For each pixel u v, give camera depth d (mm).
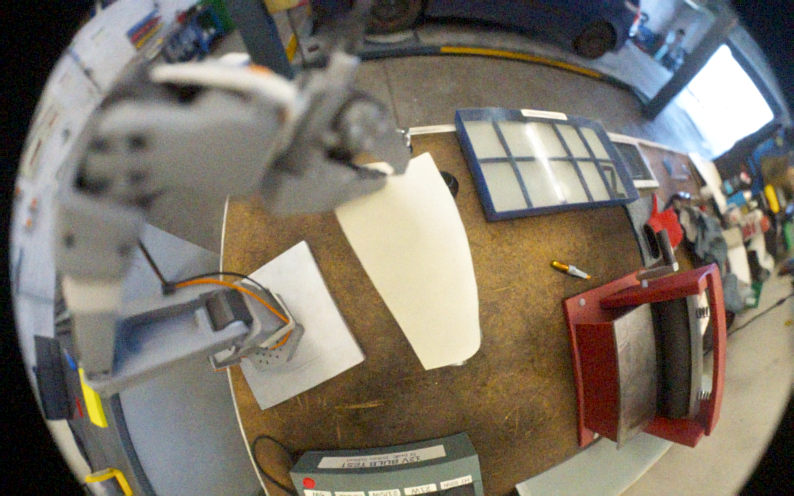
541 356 279
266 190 88
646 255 316
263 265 302
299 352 258
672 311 167
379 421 253
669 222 307
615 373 193
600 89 1786
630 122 1665
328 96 69
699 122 2435
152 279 194
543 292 304
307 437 239
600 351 224
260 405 233
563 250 322
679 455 100
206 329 119
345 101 75
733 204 338
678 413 122
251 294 171
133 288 156
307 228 319
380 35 1531
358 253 190
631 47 3057
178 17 1112
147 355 72
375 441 244
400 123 1409
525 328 290
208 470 161
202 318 121
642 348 187
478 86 1564
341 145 93
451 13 1388
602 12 1020
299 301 275
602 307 280
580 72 1775
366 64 1621
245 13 603
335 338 265
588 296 291
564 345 283
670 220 306
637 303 210
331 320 271
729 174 400
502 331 288
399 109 1448
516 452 239
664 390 167
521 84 1620
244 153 51
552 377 270
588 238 329
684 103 2546
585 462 208
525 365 276
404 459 207
